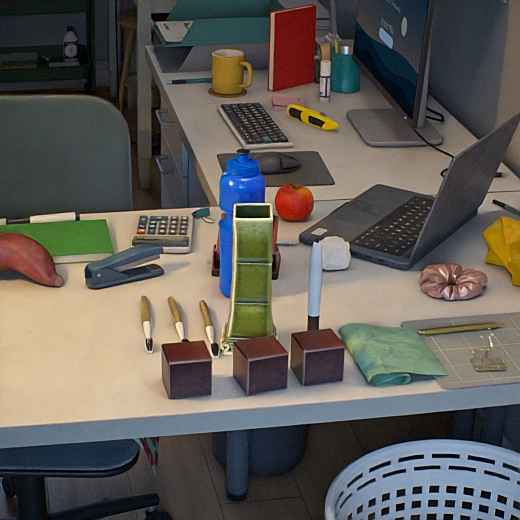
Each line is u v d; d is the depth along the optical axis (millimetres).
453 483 2113
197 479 2957
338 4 4127
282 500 2890
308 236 2353
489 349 2001
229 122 2948
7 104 2462
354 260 2300
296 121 3002
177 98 3140
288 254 2316
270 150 2815
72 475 2268
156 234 2349
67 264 2252
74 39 5447
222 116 3004
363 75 3367
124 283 2189
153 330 2037
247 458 2843
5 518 2581
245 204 1939
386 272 2258
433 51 3262
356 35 3121
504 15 2785
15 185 2529
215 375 1913
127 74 5178
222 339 1988
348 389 1885
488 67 2902
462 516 2846
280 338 2025
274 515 2837
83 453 2243
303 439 3002
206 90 3206
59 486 2911
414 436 3150
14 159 2507
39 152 2504
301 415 1852
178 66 3383
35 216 2402
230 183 2062
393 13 2816
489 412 2724
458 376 1922
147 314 2053
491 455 2079
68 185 2535
